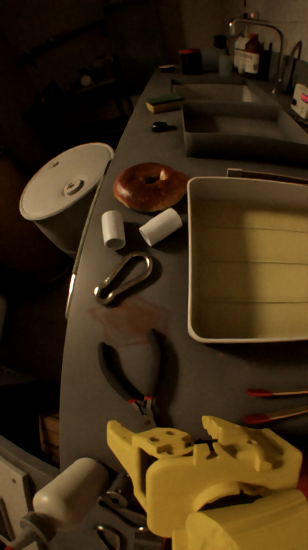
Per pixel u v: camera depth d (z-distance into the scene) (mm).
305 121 237
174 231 207
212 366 161
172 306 188
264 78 453
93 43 743
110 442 91
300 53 184
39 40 563
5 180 641
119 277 210
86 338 193
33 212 563
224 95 561
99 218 248
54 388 1051
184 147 276
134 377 171
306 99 226
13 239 836
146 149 292
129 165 281
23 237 880
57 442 743
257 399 141
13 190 706
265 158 230
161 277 201
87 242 237
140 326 187
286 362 147
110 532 94
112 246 220
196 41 728
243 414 139
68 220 594
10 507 158
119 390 157
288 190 167
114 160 296
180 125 311
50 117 1483
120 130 1466
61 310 1233
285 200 183
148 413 146
